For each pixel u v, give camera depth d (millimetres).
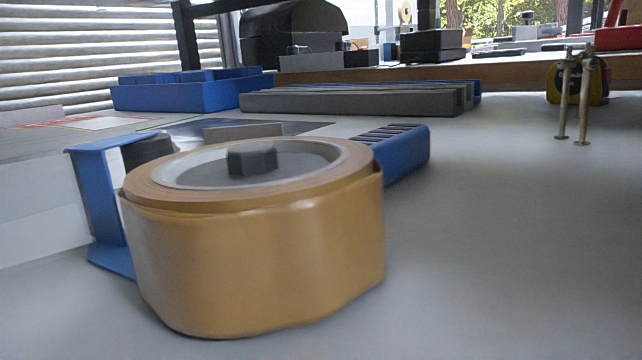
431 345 140
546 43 1071
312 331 153
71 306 183
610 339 137
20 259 234
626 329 141
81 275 210
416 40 954
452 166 339
